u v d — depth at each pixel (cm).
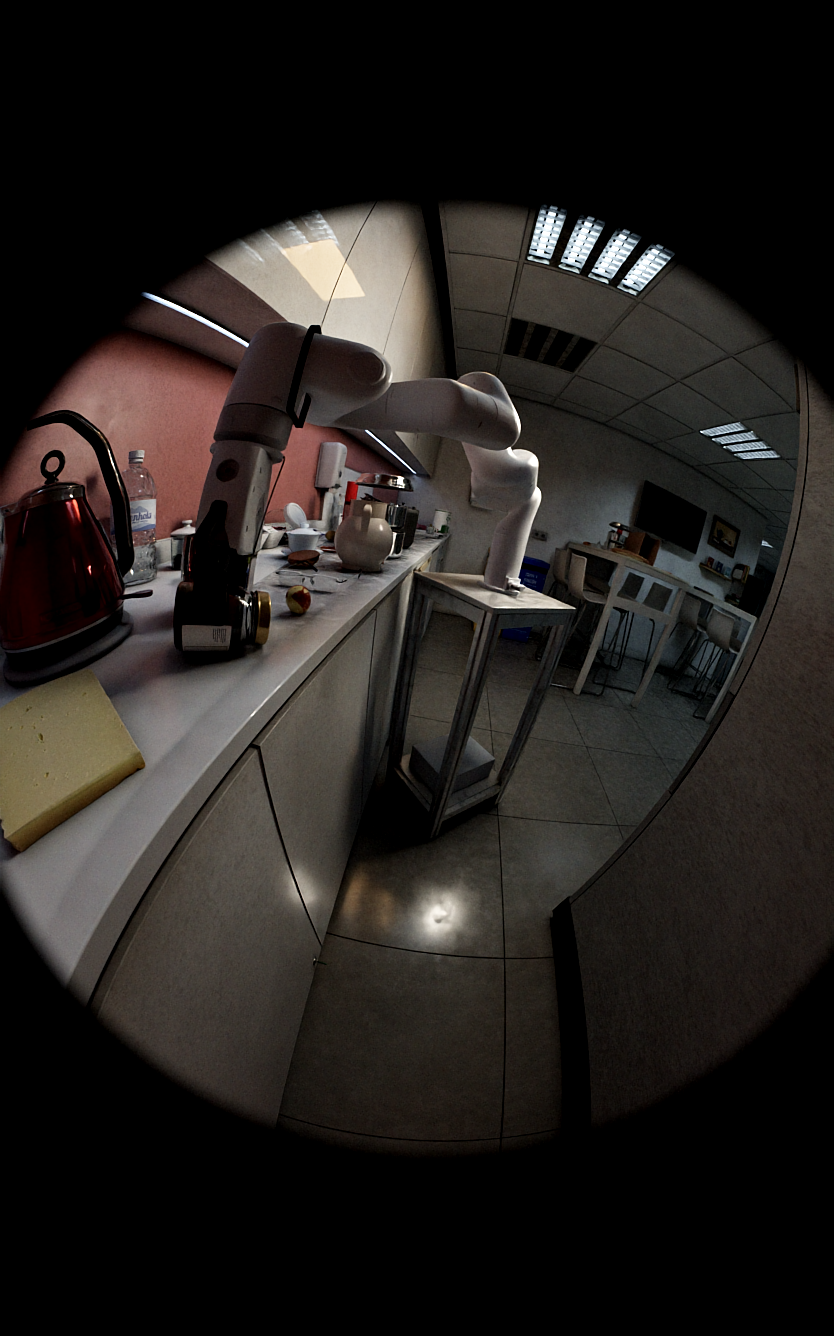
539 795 139.6
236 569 30.0
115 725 14.6
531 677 251.7
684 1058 16.4
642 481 267.4
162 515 54.9
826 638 23.4
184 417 46.4
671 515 270.8
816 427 15.5
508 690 224.9
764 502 213.7
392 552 94.3
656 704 255.2
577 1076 32.8
